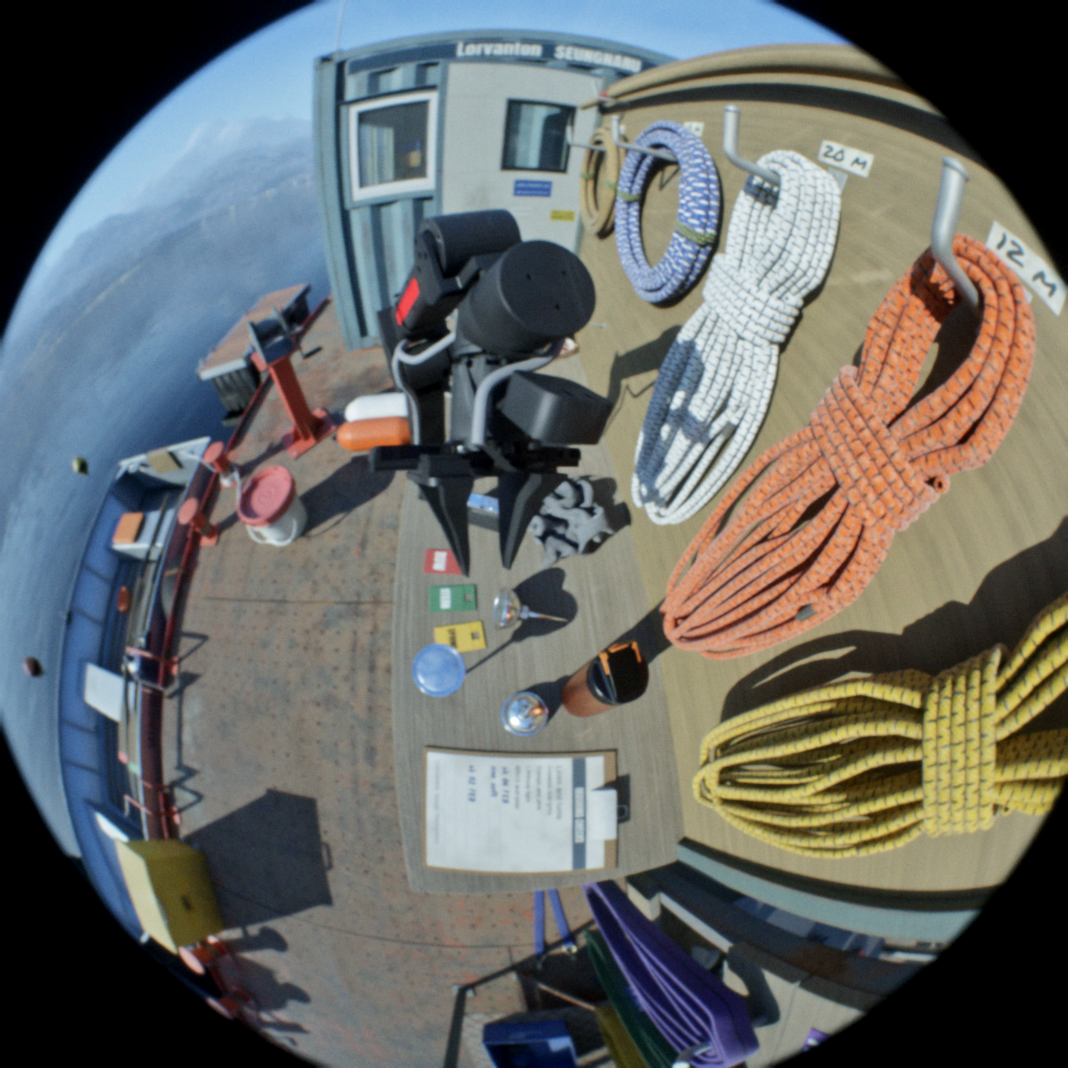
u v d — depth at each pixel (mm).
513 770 516
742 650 348
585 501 756
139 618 1529
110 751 886
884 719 134
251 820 839
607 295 794
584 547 706
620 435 809
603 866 432
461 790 488
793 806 203
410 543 713
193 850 592
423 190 1447
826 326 226
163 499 2143
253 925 499
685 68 155
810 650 282
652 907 415
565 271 173
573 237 1742
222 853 682
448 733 541
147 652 931
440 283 201
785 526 264
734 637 300
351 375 2214
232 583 1376
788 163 129
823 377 247
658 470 474
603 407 186
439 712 557
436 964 647
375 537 1606
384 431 1743
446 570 690
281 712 1138
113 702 987
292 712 1149
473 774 505
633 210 508
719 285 266
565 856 440
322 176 1150
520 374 186
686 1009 113
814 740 182
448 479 221
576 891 918
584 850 448
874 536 169
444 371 468
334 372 2230
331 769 1064
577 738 558
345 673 1277
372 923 718
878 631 202
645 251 552
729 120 115
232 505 1594
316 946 556
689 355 377
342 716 1186
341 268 1779
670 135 275
